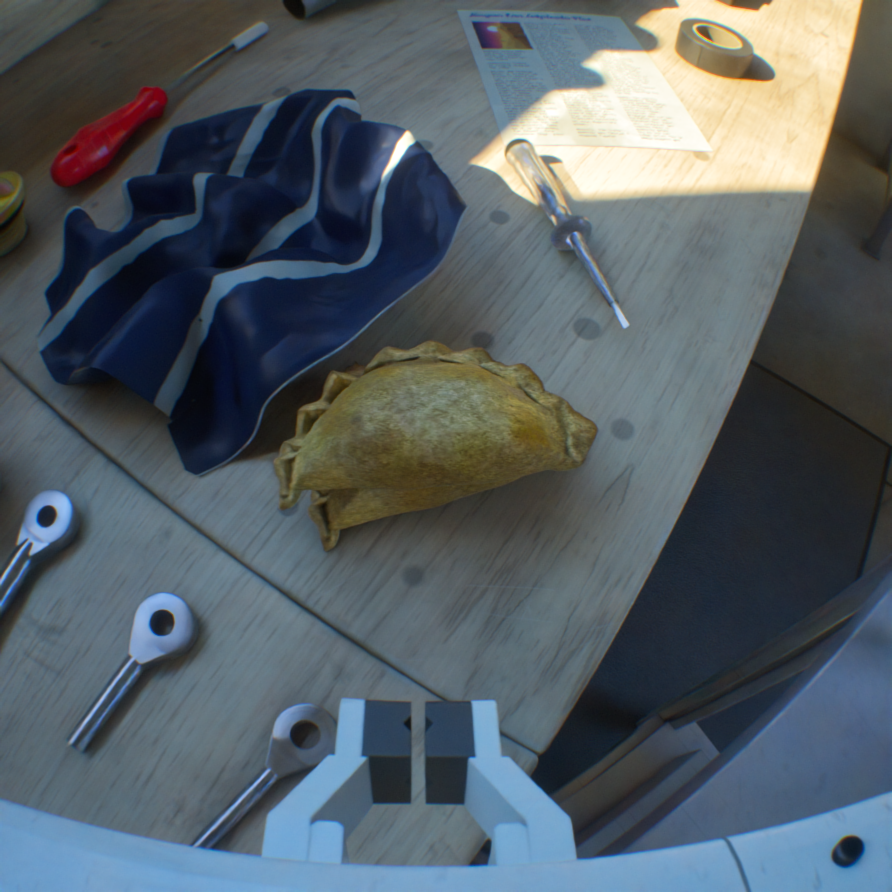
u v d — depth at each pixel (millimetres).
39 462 304
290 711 250
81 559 282
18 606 267
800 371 1486
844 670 359
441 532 298
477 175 412
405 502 288
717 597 1211
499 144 430
